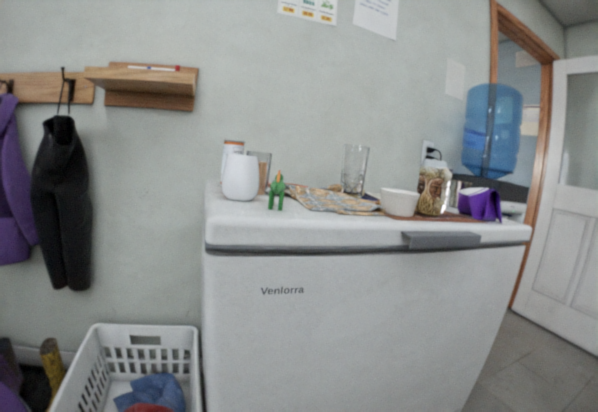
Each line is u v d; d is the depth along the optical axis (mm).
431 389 695
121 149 838
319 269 477
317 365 525
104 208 855
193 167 929
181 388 892
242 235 419
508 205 967
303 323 491
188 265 989
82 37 710
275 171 1024
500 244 668
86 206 769
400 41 1075
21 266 775
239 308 445
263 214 459
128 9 740
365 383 586
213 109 911
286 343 489
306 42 958
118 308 930
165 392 842
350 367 556
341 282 498
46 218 698
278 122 990
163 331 963
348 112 1066
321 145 1059
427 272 567
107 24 729
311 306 488
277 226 435
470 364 742
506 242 651
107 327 890
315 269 475
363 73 1053
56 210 723
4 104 593
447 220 609
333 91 1030
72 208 720
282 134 1004
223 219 410
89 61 738
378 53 1055
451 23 1143
